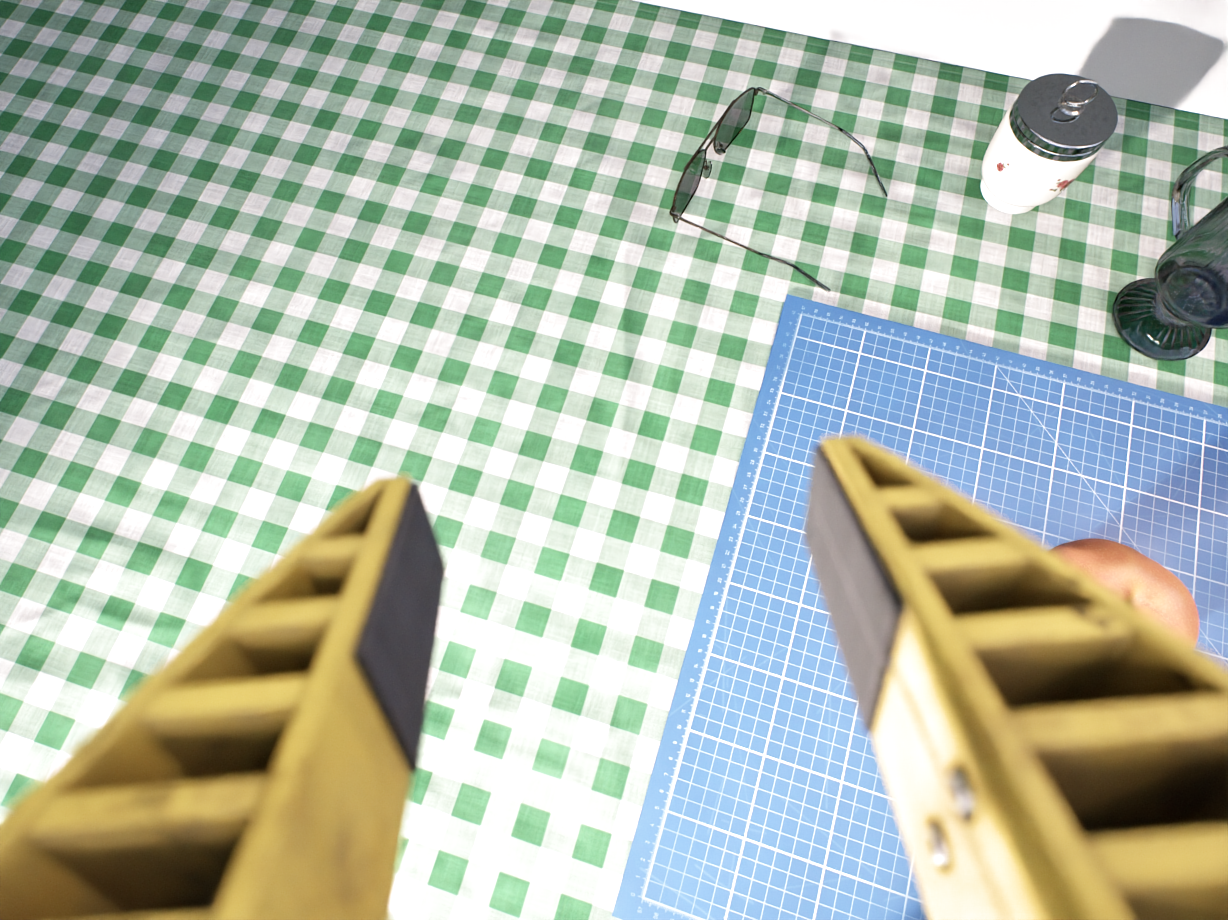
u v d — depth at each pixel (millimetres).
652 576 503
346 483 532
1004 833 52
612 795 458
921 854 69
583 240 596
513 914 438
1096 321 560
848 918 430
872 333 558
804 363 551
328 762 61
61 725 481
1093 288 570
